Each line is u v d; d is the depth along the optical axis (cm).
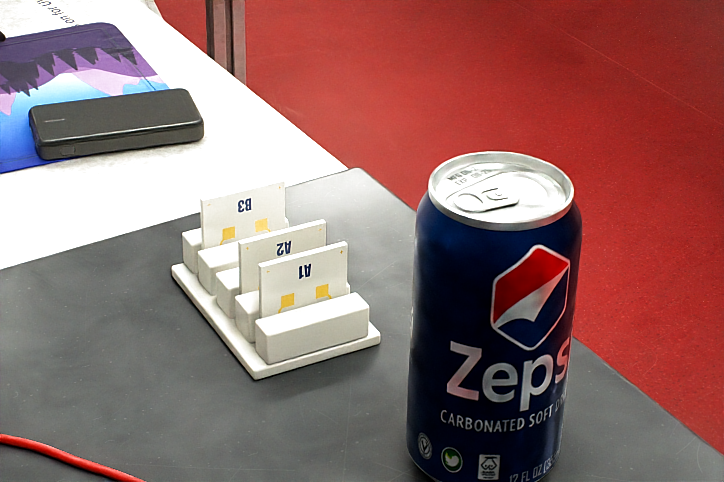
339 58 275.6
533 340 58.2
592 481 63.2
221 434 65.2
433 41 282.1
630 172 244.3
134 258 76.1
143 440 64.8
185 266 74.5
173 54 101.7
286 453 64.3
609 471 63.8
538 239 56.3
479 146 250.3
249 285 70.0
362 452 64.4
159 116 91.6
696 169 245.5
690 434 65.8
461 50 279.3
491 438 60.2
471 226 56.3
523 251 56.2
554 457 62.6
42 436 64.9
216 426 65.6
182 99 93.5
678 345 206.7
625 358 204.1
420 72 271.7
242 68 201.7
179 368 68.9
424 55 277.3
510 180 59.2
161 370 68.8
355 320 69.2
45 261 75.7
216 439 64.9
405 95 264.4
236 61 201.0
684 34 286.6
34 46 102.0
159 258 76.2
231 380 68.3
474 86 267.7
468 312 57.5
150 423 65.7
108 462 63.6
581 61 276.5
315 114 258.2
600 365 69.7
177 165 89.8
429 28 286.6
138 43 103.0
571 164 246.0
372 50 278.6
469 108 261.0
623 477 63.5
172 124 90.9
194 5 293.0
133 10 107.3
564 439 65.4
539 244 56.4
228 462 63.8
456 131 254.3
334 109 259.7
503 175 59.5
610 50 280.5
